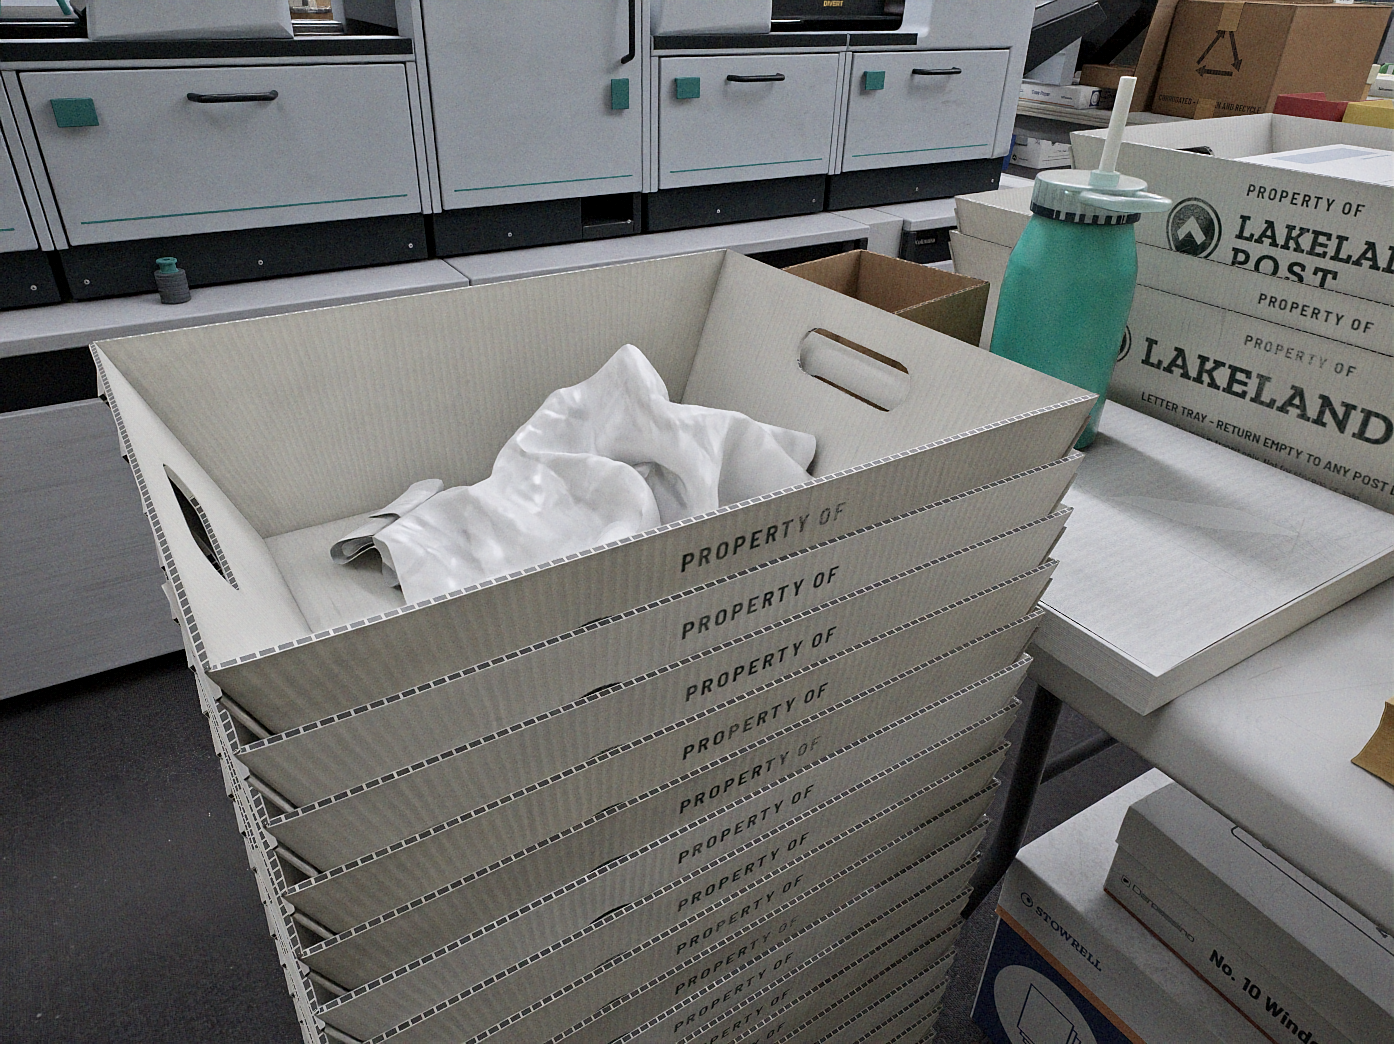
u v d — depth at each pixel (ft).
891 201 6.855
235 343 1.602
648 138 5.625
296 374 1.672
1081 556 1.866
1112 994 2.962
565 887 1.231
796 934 1.640
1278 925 2.532
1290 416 2.206
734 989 1.600
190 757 4.716
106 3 4.091
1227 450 2.299
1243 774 1.538
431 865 1.074
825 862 1.581
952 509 1.333
